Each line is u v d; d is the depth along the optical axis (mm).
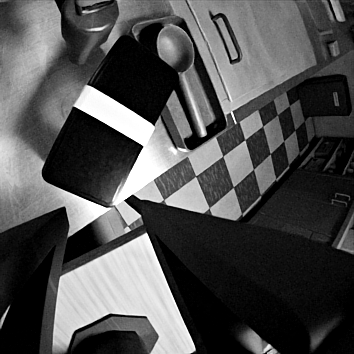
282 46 480
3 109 225
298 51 528
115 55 184
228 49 376
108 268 341
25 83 234
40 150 262
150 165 352
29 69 233
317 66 632
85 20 80
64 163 178
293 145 2187
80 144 183
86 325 331
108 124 192
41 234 53
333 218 1295
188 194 1523
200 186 1570
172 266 63
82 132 182
